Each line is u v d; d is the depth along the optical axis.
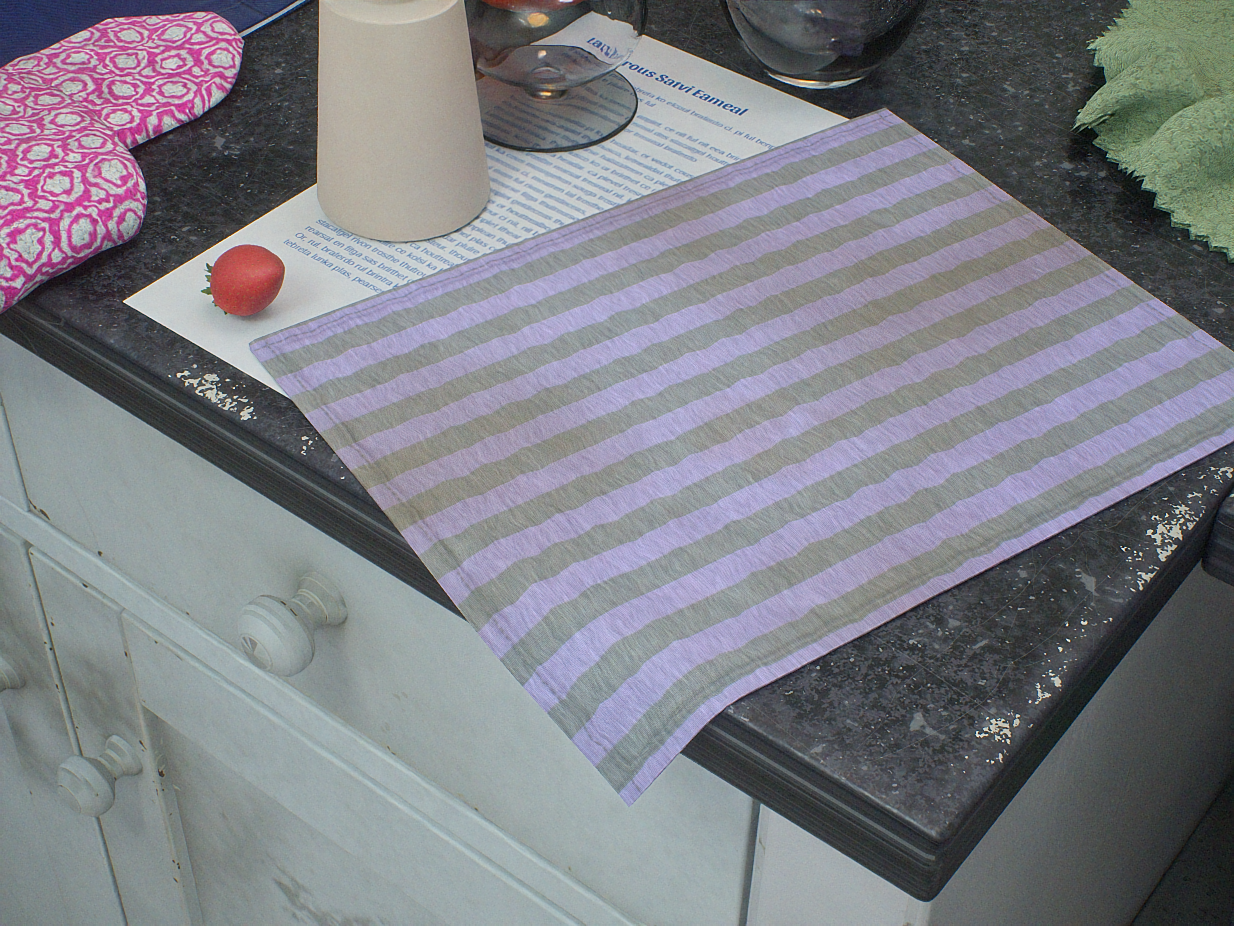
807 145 0.704
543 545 0.543
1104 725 0.632
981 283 0.643
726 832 0.585
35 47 0.738
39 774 0.972
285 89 0.728
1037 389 0.601
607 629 0.521
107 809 0.860
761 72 0.745
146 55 0.724
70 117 0.661
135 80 0.713
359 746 0.717
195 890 0.940
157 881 0.945
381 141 0.630
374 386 0.595
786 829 0.558
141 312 0.623
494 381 0.598
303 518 0.590
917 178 0.689
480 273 0.640
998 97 0.735
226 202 0.671
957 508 0.559
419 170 0.637
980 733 0.498
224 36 0.730
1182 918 0.917
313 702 0.727
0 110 0.660
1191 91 0.685
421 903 0.757
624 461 0.571
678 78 0.740
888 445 0.579
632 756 0.512
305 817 0.785
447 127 0.634
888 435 0.582
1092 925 0.815
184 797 0.882
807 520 0.554
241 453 0.593
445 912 0.748
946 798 0.481
